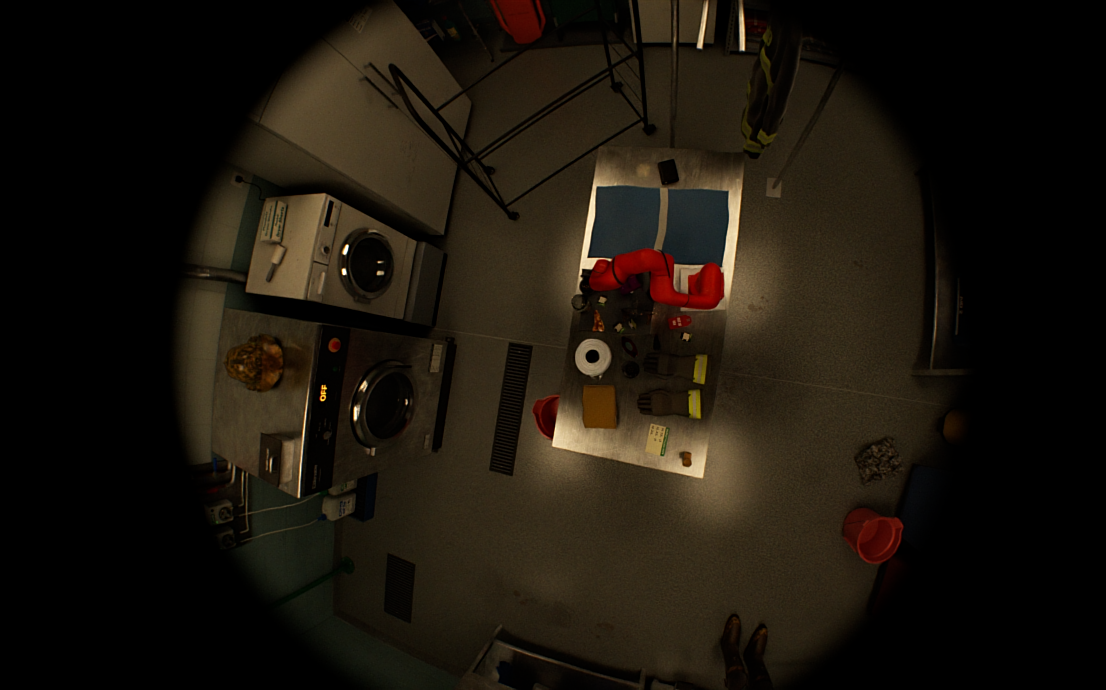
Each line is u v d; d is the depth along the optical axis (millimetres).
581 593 2482
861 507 2083
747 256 2345
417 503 2833
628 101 2456
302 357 1583
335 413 1735
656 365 1577
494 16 2747
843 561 2084
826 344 2199
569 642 2481
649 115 2551
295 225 1822
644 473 2429
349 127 1772
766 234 2321
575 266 2623
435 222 2668
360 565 2952
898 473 2037
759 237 2331
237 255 1893
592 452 1640
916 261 2070
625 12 2579
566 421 1677
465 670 2660
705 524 2316
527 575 2584
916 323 2058
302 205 1819
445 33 2993
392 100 2015
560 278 2645
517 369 2681
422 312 2692
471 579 2689
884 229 2132
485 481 2701
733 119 2404
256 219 1968
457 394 2794
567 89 2719
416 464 2852
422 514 2818
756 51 2311
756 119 1496
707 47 2469
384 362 2032
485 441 2718
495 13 2551
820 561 2122
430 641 2753
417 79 2169
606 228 1677
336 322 2736
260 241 1896
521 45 2844
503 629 2606
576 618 2480
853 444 2123
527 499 2615
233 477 1964
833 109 2233
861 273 2162
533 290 2691
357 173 1899
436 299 2833
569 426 1672
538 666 2324
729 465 2303
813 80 2271
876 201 2149
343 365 1750
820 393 2193
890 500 2038
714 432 2338
